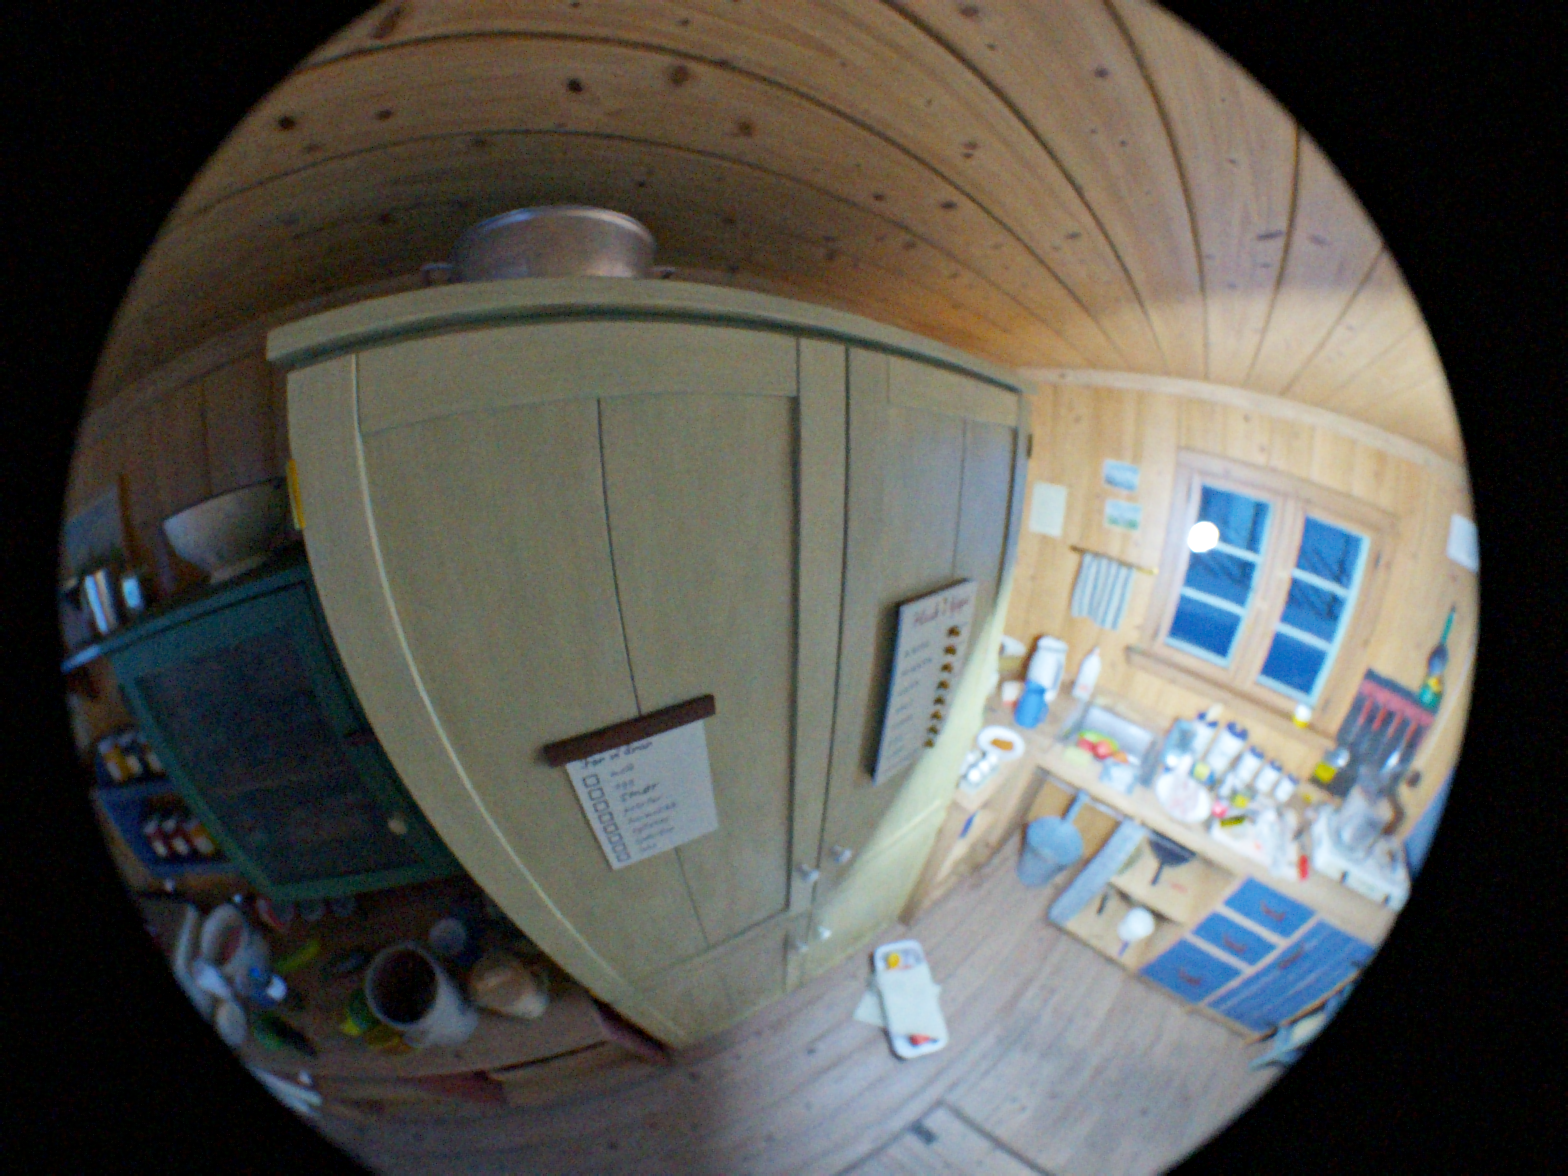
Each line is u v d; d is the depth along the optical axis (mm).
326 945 368
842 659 515
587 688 345
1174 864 847
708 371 314
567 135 223
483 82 104
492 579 274
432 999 385
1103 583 1280
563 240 281
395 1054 219
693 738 426
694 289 274
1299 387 404
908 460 487
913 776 789
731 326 330
